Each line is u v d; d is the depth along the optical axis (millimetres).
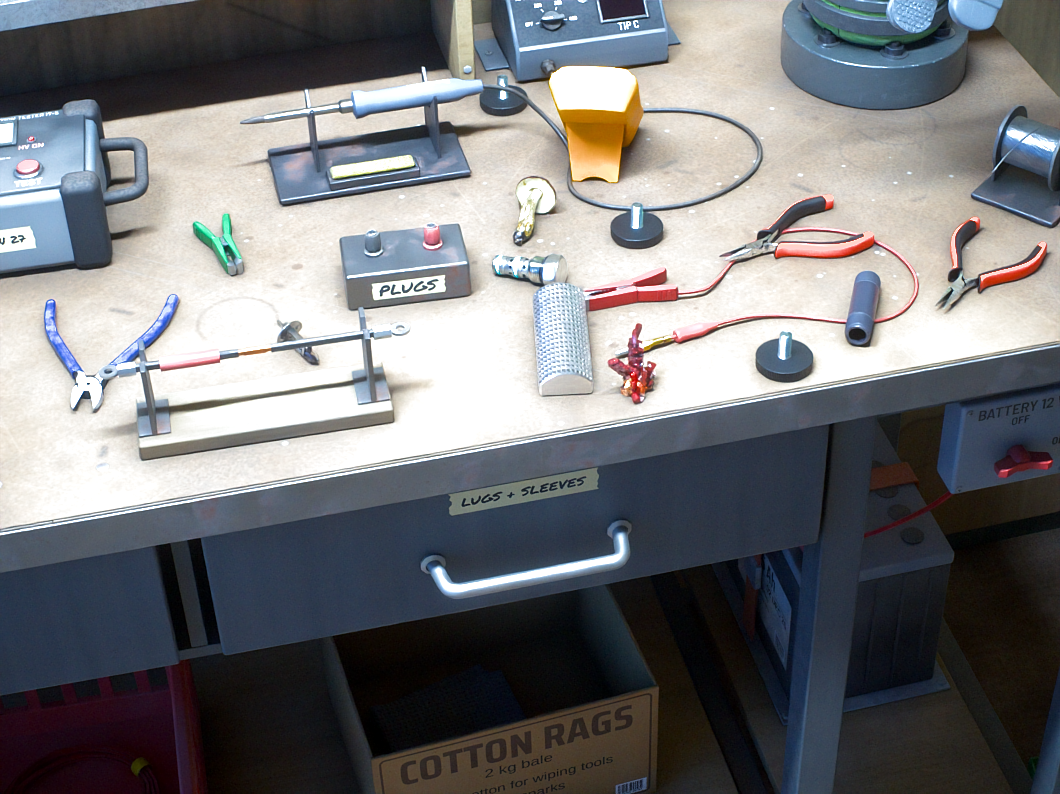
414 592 1521
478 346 1514
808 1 1782
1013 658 2440
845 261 1589
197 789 1969
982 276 1545
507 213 1659
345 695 1977
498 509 1488
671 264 1593
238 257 1599
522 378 1482
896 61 1754
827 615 1674
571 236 1629
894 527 2061
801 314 1534
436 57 1876
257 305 1566
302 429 1431
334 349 1517
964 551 2597
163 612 1473
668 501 1526
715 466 1515
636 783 2025
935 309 1534
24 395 1484
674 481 1514
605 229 1635
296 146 1741
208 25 1863
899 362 1483
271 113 1684
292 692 2177
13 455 1428
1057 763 1904
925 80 1763
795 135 1745
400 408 1458
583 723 1939
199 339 1533
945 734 2095
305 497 1410
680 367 1486
